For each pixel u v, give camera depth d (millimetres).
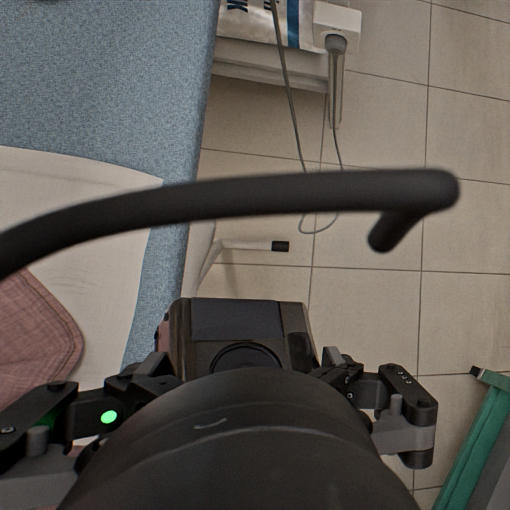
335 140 1225
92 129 339
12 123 322
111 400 168
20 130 323
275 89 1250
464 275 1359
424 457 174
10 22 332
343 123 1303
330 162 1271
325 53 1100
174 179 353
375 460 93
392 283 1276
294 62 1068
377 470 88
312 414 106
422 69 1425
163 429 94
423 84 1417
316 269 1209
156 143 353
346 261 1241
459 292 1344
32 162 321
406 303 1281
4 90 323
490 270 1393
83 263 321
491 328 1362
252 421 94
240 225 1160
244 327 230
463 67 1481
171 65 366
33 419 136
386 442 167
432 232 1345
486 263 1392
